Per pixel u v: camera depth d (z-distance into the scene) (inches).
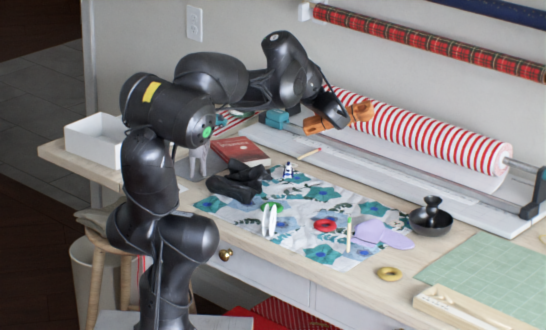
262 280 117.37
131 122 95.07
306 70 108.83
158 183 95.10
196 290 172.28
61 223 191.56
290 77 105.53
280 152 133.24
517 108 125.90
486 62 122.69
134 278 154.62
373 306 105.73
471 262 111.21
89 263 160.60
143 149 93.39
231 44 152.14
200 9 153.75
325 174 128.25
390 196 123.70
